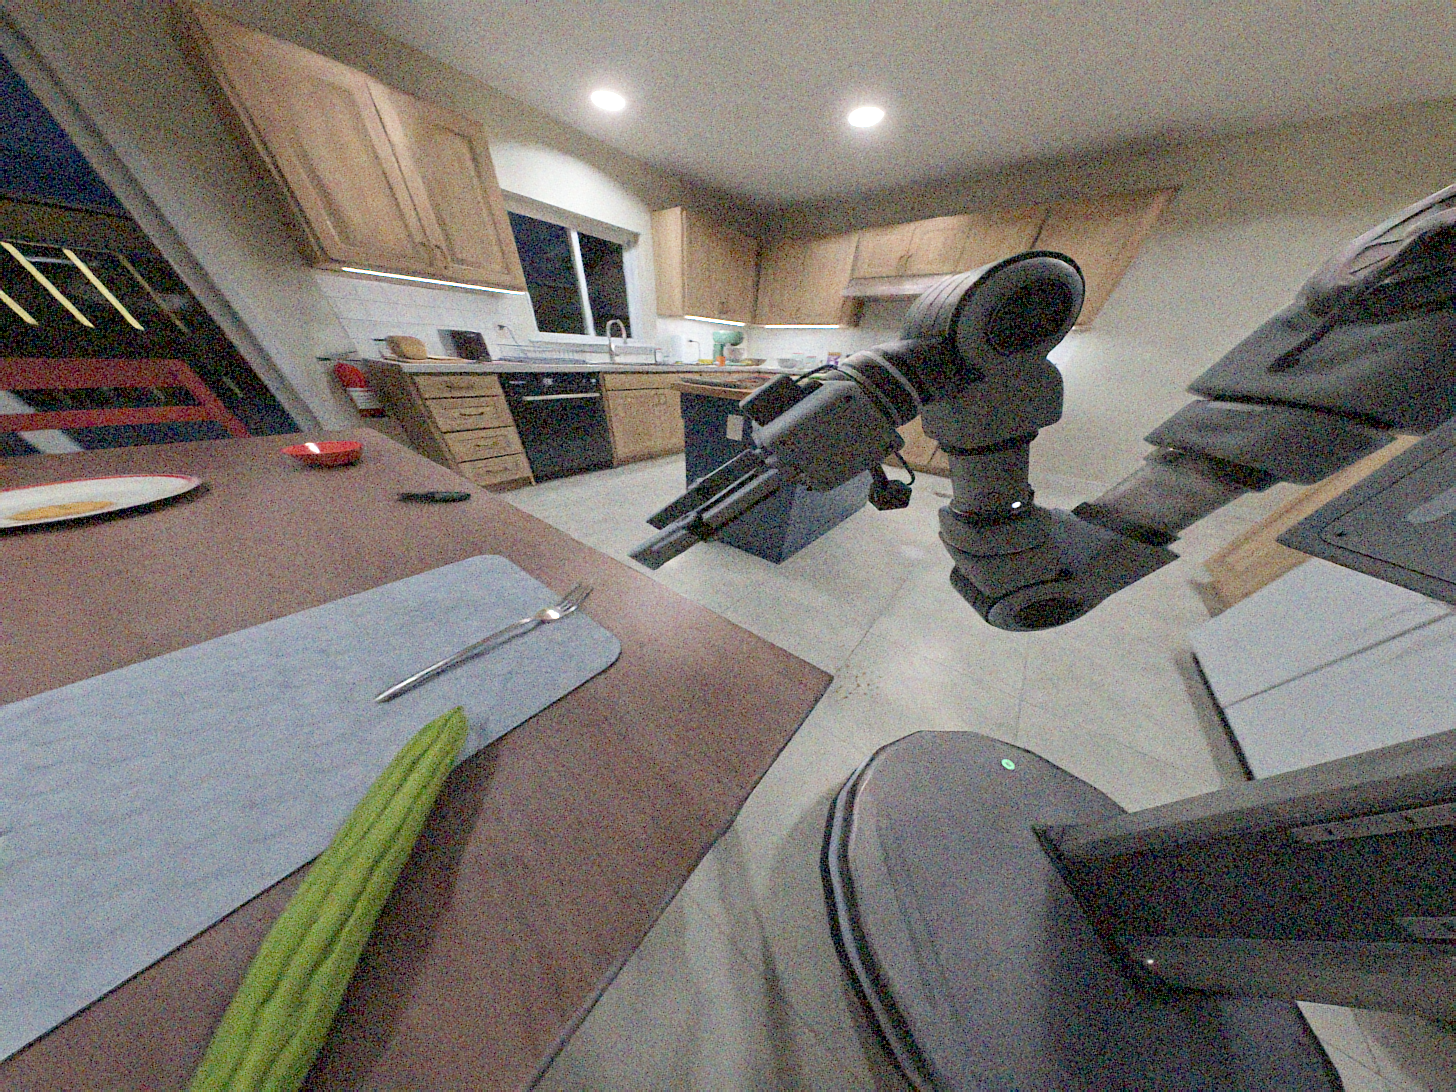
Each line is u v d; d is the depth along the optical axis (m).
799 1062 0.480
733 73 1.589
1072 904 0.480
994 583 0.303
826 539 1.860
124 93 1.185
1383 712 0.647
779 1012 0.516
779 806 0.751
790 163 2.310
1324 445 0.210
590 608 0.375
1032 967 0.428
